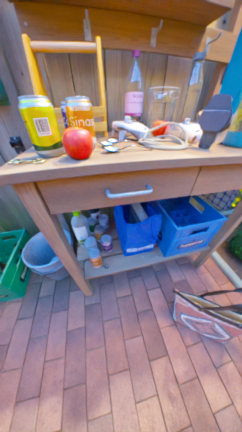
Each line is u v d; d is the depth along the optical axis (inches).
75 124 10.81
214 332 22.04
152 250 28.62
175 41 16.80
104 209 39.64
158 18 15.04
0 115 19.48
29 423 16.24
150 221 22.05
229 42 17.85
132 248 26.29
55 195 11.29
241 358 21.33
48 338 24.16
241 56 14.66
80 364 21.41
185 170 12.70
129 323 26.34
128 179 11.94
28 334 24.52
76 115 10.35
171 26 15.73
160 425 16.27
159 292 31.19
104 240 26.37
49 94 18.17
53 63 17.93
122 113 24.41
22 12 12.56
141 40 16.12
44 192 10.86
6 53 16.12
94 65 19.10
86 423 16.49
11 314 27.13
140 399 18.26
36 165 9.48
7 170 8.81
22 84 18.56
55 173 9.15
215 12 13.81
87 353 22.58
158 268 36.27
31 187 10.14
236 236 35.86
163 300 29.73
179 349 22.83
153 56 19.77
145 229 22.77
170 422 16.43
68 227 39.55
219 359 21.45
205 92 24.79
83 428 16.11
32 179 9.02
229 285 31.79
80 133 8.78
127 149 13.09
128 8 13.73
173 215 34.83
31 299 29.71
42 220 12.55
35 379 19.75
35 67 13.33
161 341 23.86
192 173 13.14
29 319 26.56
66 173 9.35
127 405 17.79
